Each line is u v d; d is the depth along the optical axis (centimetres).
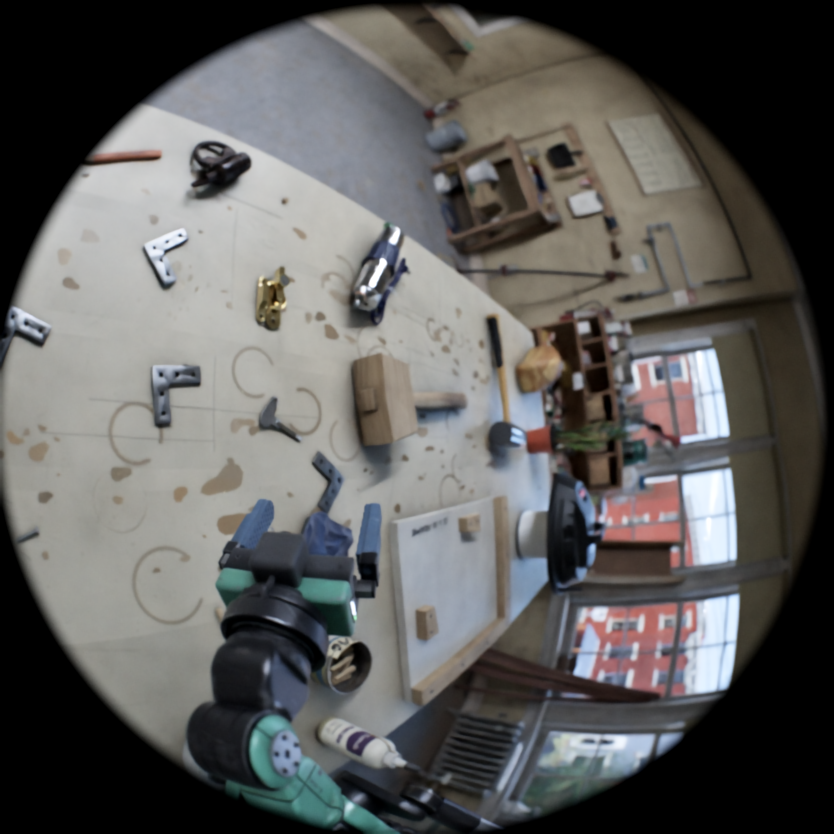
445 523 70.6
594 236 262.3
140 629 25.3
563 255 280.7
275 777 8.3
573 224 271.1
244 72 125.9
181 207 34.2
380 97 247.7
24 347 19.0
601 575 219.9
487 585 82.8
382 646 53.7
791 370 178.7
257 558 17.2
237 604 15.2
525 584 109.5
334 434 53.0
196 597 31.9
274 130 148.7
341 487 52.7
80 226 23.0
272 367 45.4
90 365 25.7
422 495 68.8
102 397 26.8
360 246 63.0
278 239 47.5
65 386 23.2
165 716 23.2
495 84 283.5
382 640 54.0
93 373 26.0
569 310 276.6
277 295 44.6
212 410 37.7
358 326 60.2
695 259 213.5
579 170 257.7
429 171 298.4
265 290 43.5
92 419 25.7
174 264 34.0
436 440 75.2
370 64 243.2
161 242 31.9
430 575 64.4
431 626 58.8
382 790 12.5
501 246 311.8
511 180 296.5
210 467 36.6
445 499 75.2
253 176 43.5
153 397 31.5
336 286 56.9
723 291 203.1
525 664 216.3
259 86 136.7
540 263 293.4
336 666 42.1
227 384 39.7
